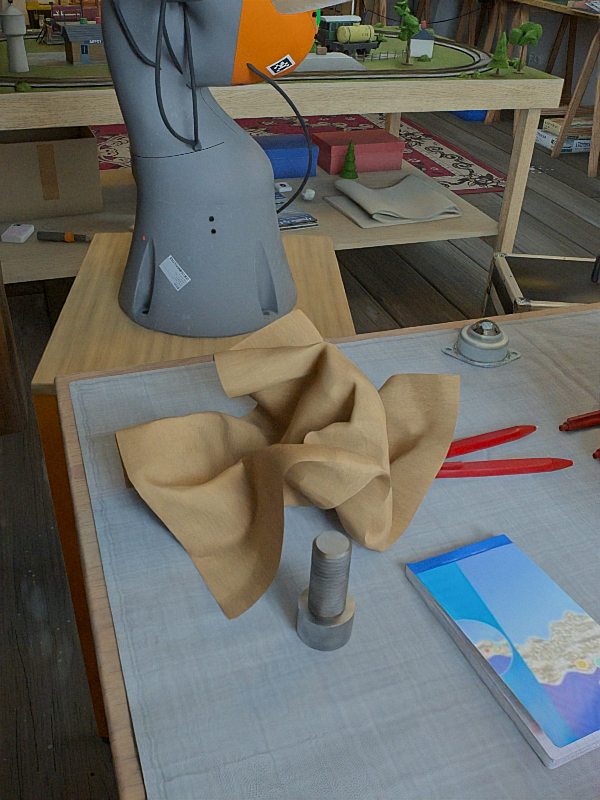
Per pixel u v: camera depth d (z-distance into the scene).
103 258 1.120
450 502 0.500
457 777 0.341
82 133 2.544
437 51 2.451
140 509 0.481
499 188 3.738
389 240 2.341
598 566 0.456
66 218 2.371
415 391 0.499
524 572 0.434
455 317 2.572
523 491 0.512
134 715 0.360
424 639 0.405
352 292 2.695
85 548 0.452
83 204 2.387
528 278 1.705
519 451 0.549
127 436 0.460
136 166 0.896
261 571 0.422
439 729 0.361
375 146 2.850
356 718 0.365
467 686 0.382
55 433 0.875
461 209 2.601
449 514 0.490
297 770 0.341
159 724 0.356
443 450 0.476
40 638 1.409
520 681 0.366
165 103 0.836
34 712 1.281
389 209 2.418
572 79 5.089
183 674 0.381
